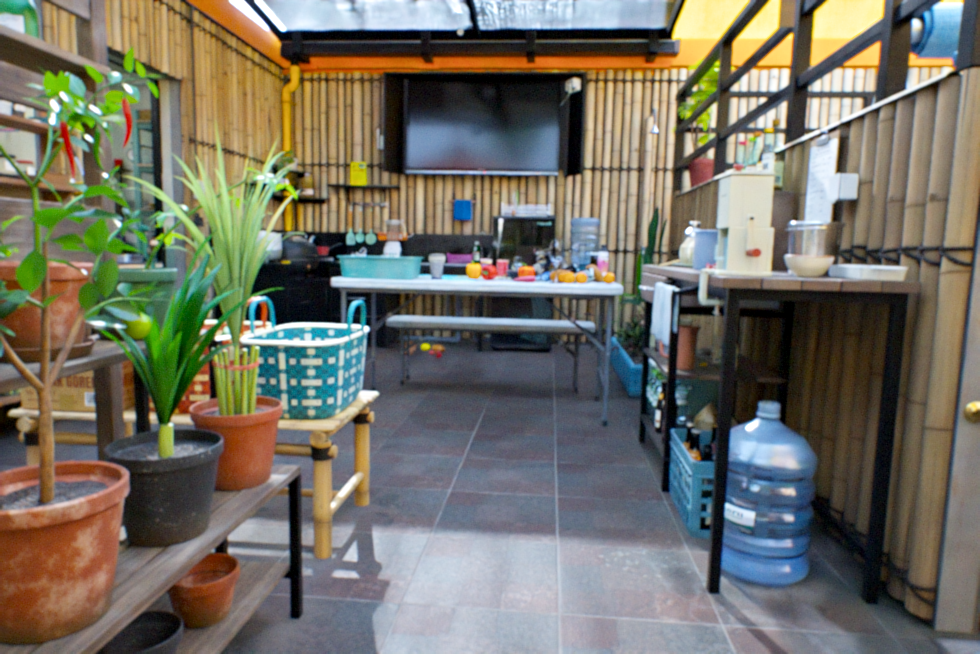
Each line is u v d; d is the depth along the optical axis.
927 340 1.623
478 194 6.329
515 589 1.756
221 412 1.417
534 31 5.838
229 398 1.398
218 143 1.338
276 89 6.199
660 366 2.633
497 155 6.100
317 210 6.490
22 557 0.816
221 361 1.438
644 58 6.027
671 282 2.367
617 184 6.215
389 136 6.111
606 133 6.160
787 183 2.612
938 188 1.587
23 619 0.837
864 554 1.751
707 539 2.094
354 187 6.373
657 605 1.693
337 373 1.924
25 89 1.289
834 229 1.880
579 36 5.848
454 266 5.757
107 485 0.960
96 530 0.870
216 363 1.388
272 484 1.439
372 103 6.348
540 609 1.661
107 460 1.104
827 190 2.164
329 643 1.498
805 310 2.395
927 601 1.598
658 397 2.802
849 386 2.023
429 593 1.726
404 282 3.363
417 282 3.357
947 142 1.566
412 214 6.417
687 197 4.574
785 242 2.487
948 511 1.570
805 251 1.907
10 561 0.815
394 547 1.987
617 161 6.184
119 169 6.197
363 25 6.029
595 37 5.837
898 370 1.646
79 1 1.426
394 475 2.616
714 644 1.529
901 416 1.737
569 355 5.769
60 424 3.231
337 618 1.600
